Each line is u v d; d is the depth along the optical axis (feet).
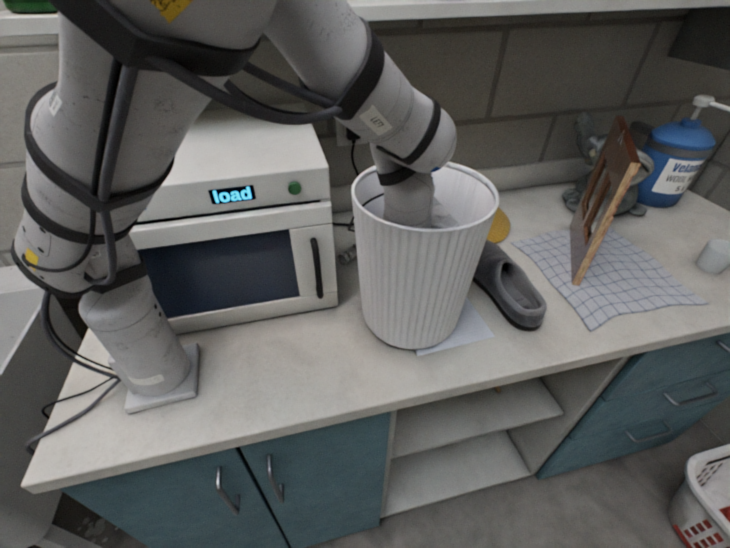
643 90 3.534
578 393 3.158
